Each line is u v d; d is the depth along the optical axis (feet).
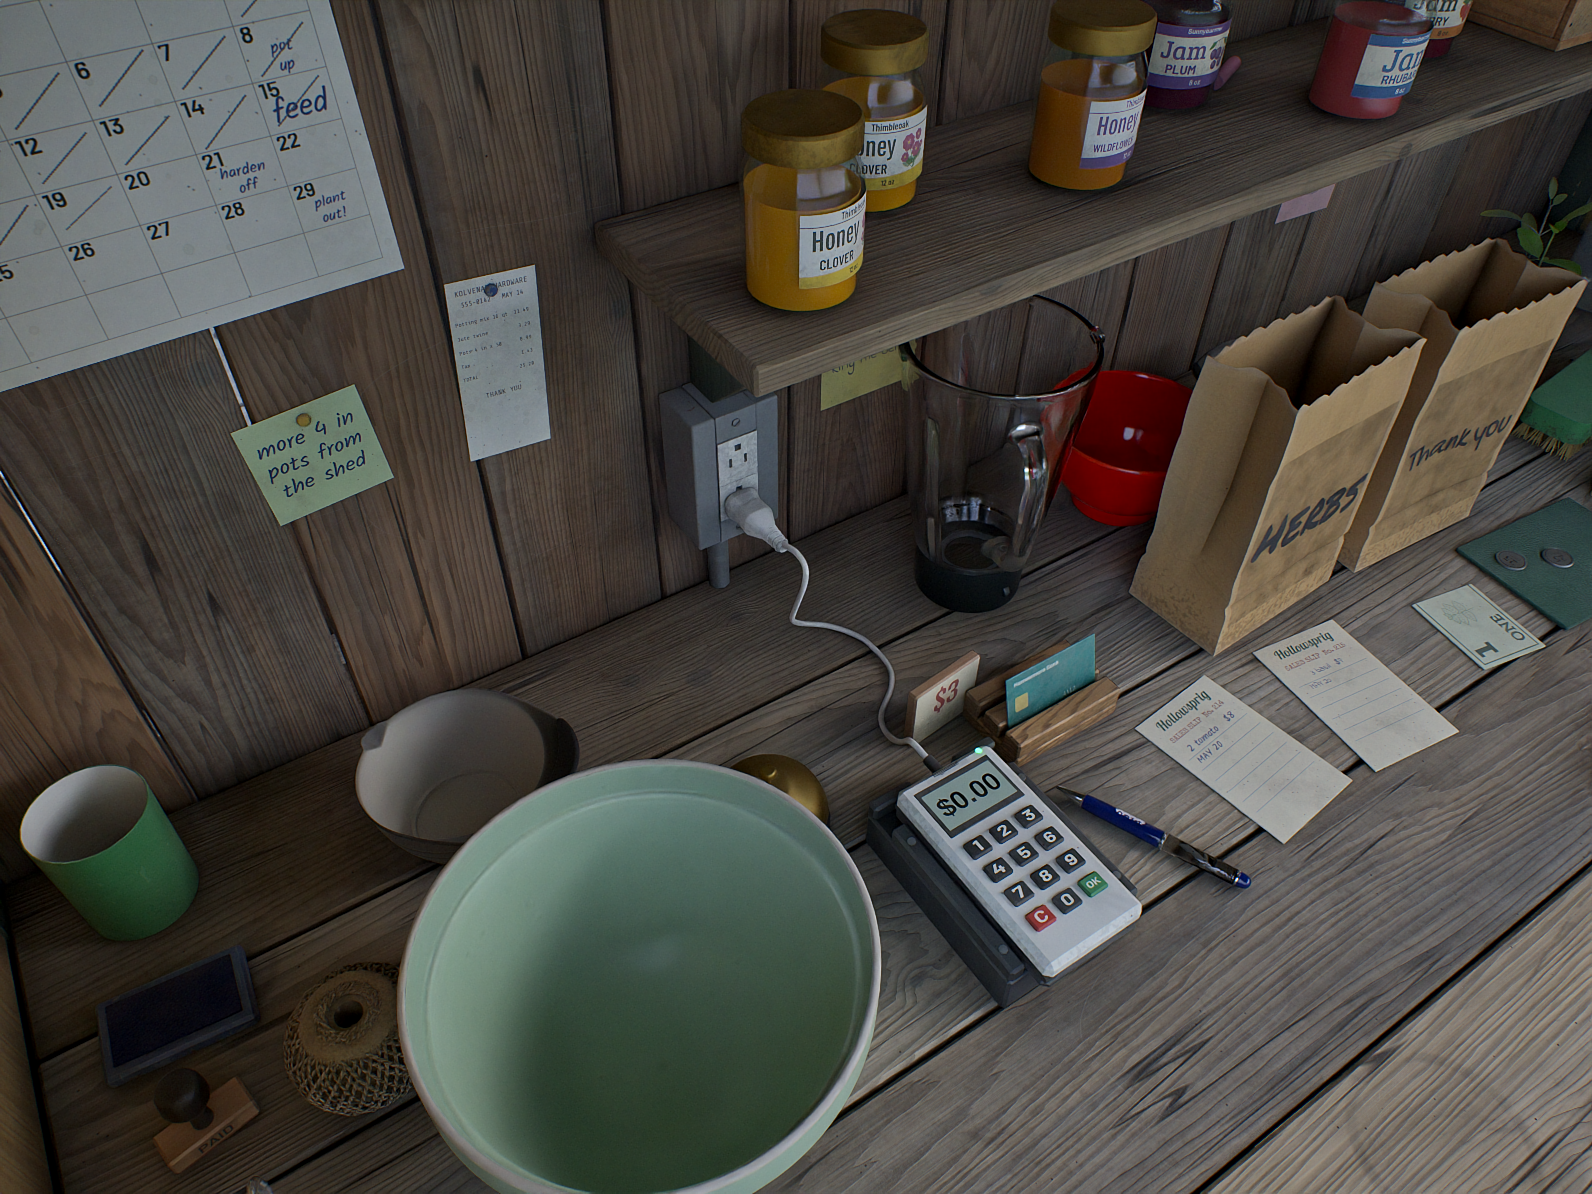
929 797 2.473
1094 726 2.873
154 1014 2.286
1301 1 3.186
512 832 2.131
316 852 2.600
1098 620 3.135
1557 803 2.722
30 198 1.805
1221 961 2.431
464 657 2.913
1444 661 3.036
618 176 2.375
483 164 2.178
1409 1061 2.281
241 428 2.224
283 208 2.024
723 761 2.791
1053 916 2.269
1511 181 4.496
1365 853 2.621
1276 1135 2.179
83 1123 2.181
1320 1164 2.143
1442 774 2.779
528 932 2.218
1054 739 2.798
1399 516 3.218
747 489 2.859
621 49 2.193
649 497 2.937
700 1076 2.220
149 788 2.356
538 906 2.225
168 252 1.963
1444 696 2.951
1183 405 3.419
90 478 2.121
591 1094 2.193
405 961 1.897
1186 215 2.423
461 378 2.425
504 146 2.180
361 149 2.037
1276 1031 2.325
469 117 2.111
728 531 2.935
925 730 2.815
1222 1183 2.118
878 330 2.114
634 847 2.282
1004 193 2.479
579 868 2.258
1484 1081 2.254
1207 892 2.547
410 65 2.001
